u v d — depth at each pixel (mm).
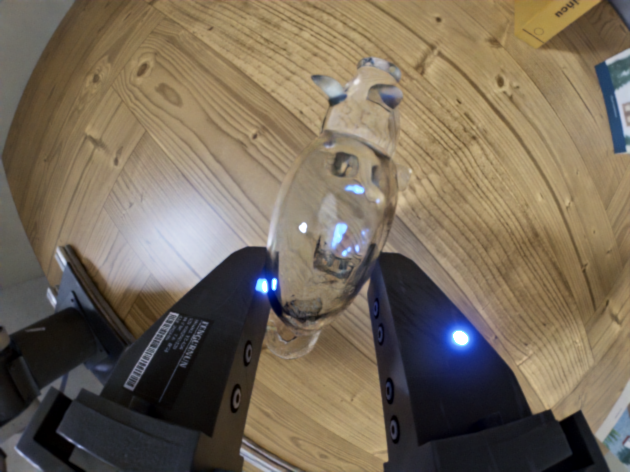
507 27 139
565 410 193
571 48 130
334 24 156
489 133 159
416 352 56
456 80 155
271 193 180
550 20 98
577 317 173
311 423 212
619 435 148
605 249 160
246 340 64
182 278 197
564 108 145
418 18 148
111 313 209
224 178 181
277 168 177
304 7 154
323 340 195
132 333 215
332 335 194
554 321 177
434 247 177
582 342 177
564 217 162
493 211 169
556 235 165
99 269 207
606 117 137
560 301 173
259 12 157
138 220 193
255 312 74
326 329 193
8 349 92
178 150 181
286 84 167
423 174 170
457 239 174
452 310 69
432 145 166
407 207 174
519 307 178
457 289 180
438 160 167
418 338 60
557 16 90
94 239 203
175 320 60
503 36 141
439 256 178
